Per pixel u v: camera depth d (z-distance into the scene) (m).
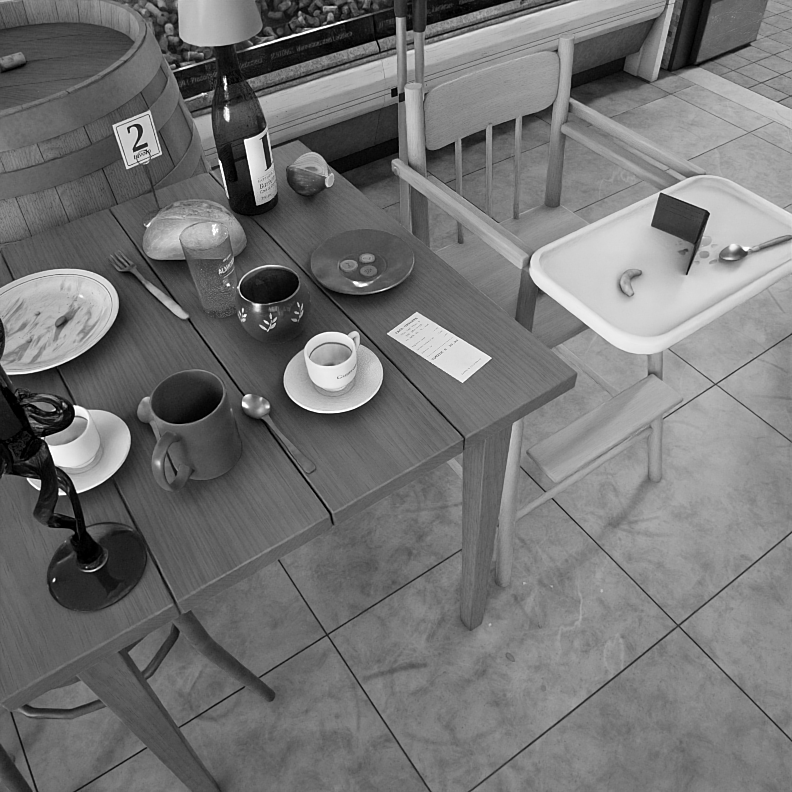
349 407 0.845
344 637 1.466
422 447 0.827
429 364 0.914
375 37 2.255
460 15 2.382
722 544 1.581
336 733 1.340
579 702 1.365
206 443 0.760
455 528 1.630
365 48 2.230
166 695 1.394
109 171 1.225
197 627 1.137
